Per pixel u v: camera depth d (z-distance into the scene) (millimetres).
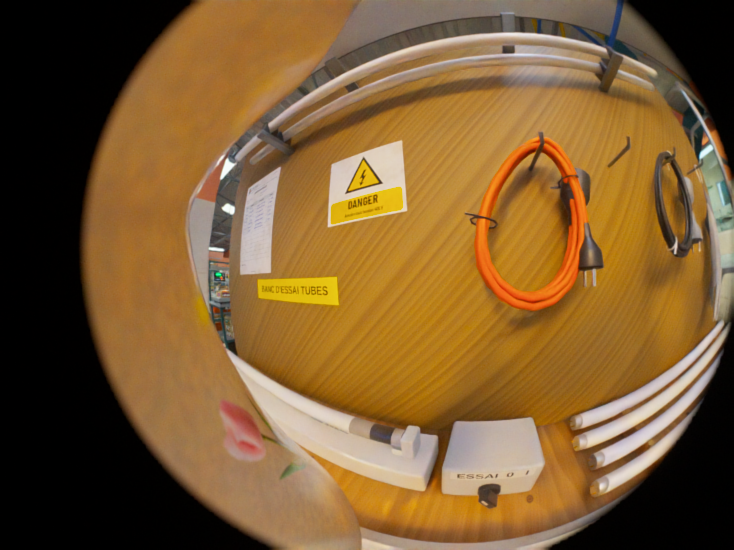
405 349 271
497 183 195
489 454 118
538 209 231
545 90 232
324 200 357
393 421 260
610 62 104
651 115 123
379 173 320
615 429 70
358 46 450
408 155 306
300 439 170
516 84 253
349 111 375
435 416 240
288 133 378
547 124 231
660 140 122
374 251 306
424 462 136
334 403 303
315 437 168
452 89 295
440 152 288
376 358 284
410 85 328
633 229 168
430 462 140
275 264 393
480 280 249
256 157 428
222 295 1998
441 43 203
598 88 185
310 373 329
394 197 304
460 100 287
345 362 303
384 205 309
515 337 223
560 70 218
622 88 154
